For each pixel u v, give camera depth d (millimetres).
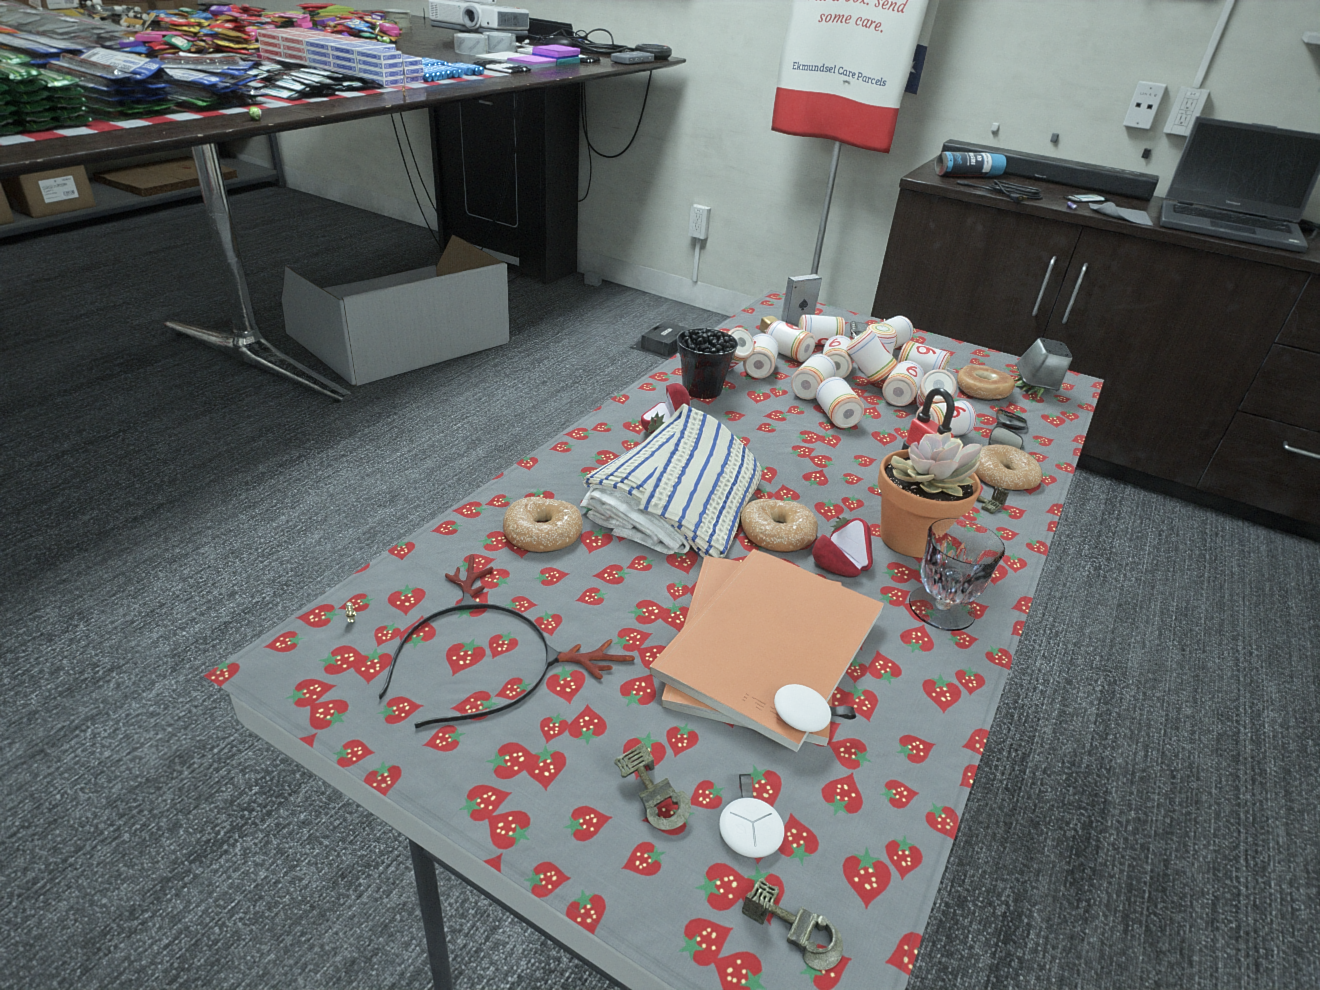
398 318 2666
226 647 1723
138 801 1422
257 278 3358
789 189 3030
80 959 1208
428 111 3420
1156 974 1305
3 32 1985
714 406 1202
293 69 2151
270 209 4090
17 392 2496
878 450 1132
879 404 1245
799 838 637
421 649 770
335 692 721
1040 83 2484
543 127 3172
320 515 2111
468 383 2751
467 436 2476
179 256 3492
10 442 2277
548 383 2793
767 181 3059
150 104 1647
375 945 1255
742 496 972
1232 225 2137
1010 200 2283
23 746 1494
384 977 1218
